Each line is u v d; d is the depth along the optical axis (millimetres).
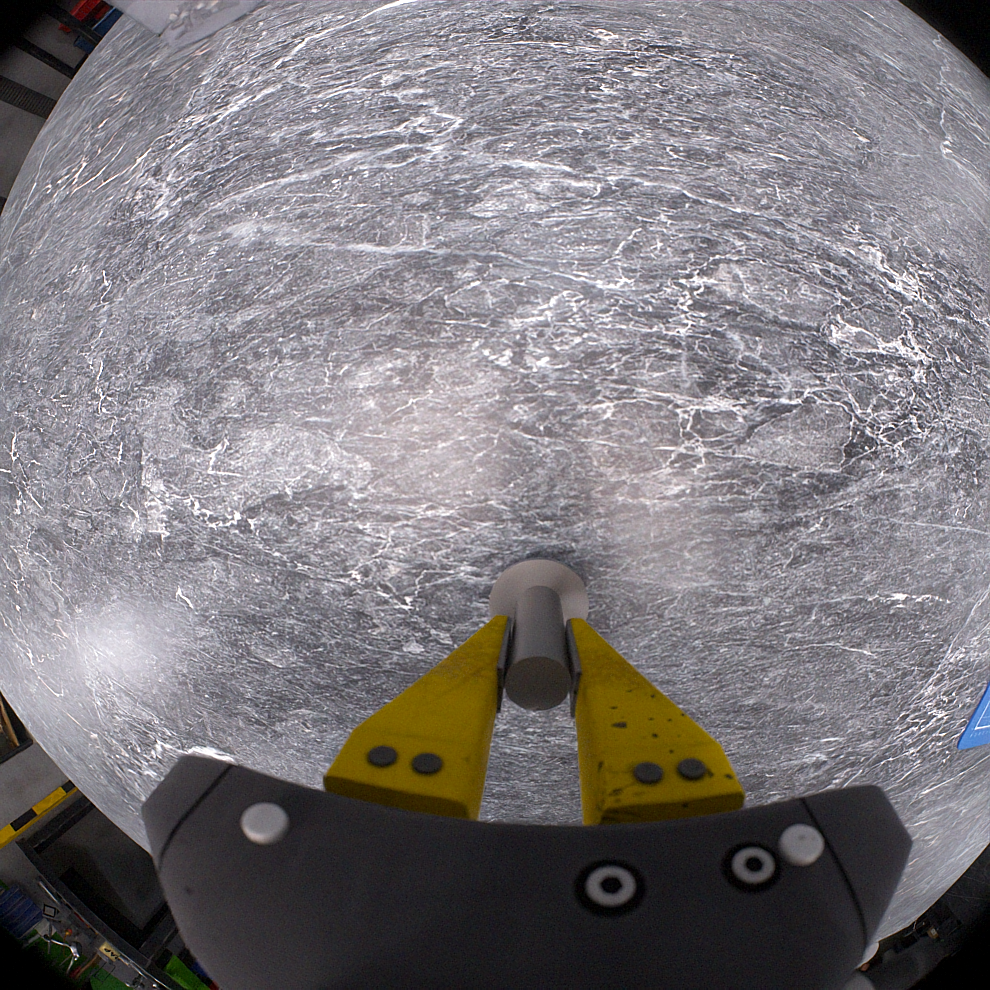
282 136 146
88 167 164
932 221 105
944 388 119
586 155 133
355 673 169
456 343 149
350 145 143
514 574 139
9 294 191
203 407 165
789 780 151
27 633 228
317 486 161
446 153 139
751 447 139
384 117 140
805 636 143
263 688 178
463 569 158
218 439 166
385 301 150
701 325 137
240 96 145
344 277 151
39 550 204
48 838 455
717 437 141
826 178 117
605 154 132
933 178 98
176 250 159
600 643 99
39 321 183
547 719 161
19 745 1469
